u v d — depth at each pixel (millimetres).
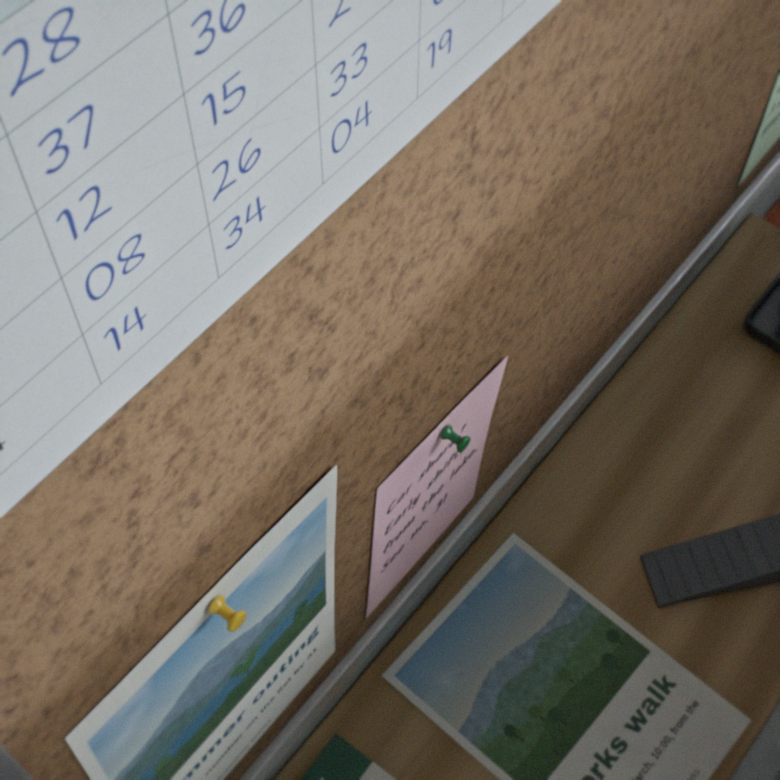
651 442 922
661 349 971
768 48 696
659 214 707
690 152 683
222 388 364
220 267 319
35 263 254
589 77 475
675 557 858
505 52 395
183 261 302
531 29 402
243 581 472
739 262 1023
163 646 441
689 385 952
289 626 560
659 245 755
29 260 252
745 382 954
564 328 674
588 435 925
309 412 432
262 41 277
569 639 832
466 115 398
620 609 846
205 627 466
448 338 514
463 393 581
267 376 385
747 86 707
